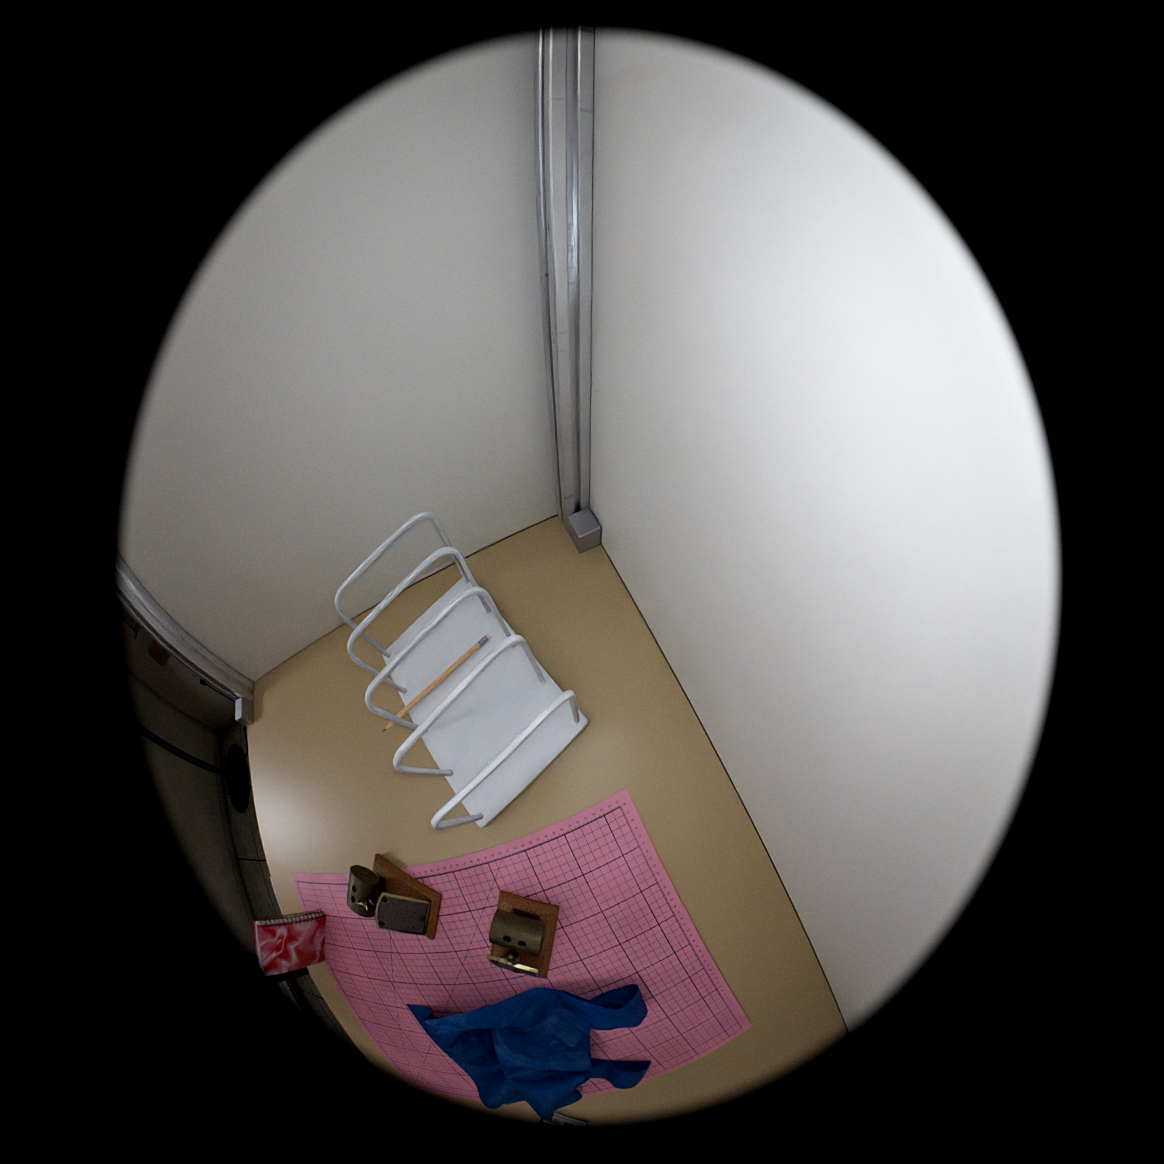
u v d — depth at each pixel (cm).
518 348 27.4
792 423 12.1
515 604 41.9
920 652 7.7
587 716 34.8
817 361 9.1
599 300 22.4
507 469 38.5
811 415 10.8
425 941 18.1
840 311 6.7
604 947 20.3
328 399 19.2
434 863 24.4
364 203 8.2
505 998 15.1
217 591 18.4
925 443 5.6
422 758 31.1
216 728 65.5
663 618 35.3
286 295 9.2
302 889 15.7
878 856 9.0
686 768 31.5
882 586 9.6
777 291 9.0
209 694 55.2
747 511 17.7
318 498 24.9
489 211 15.0
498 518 43.8
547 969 18.0
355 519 30.1
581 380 29.9
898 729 9.0
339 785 27.1
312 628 35.4
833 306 6.9
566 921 22.2
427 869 23.8
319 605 33.9
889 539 8.7
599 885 24.7
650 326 18.6
